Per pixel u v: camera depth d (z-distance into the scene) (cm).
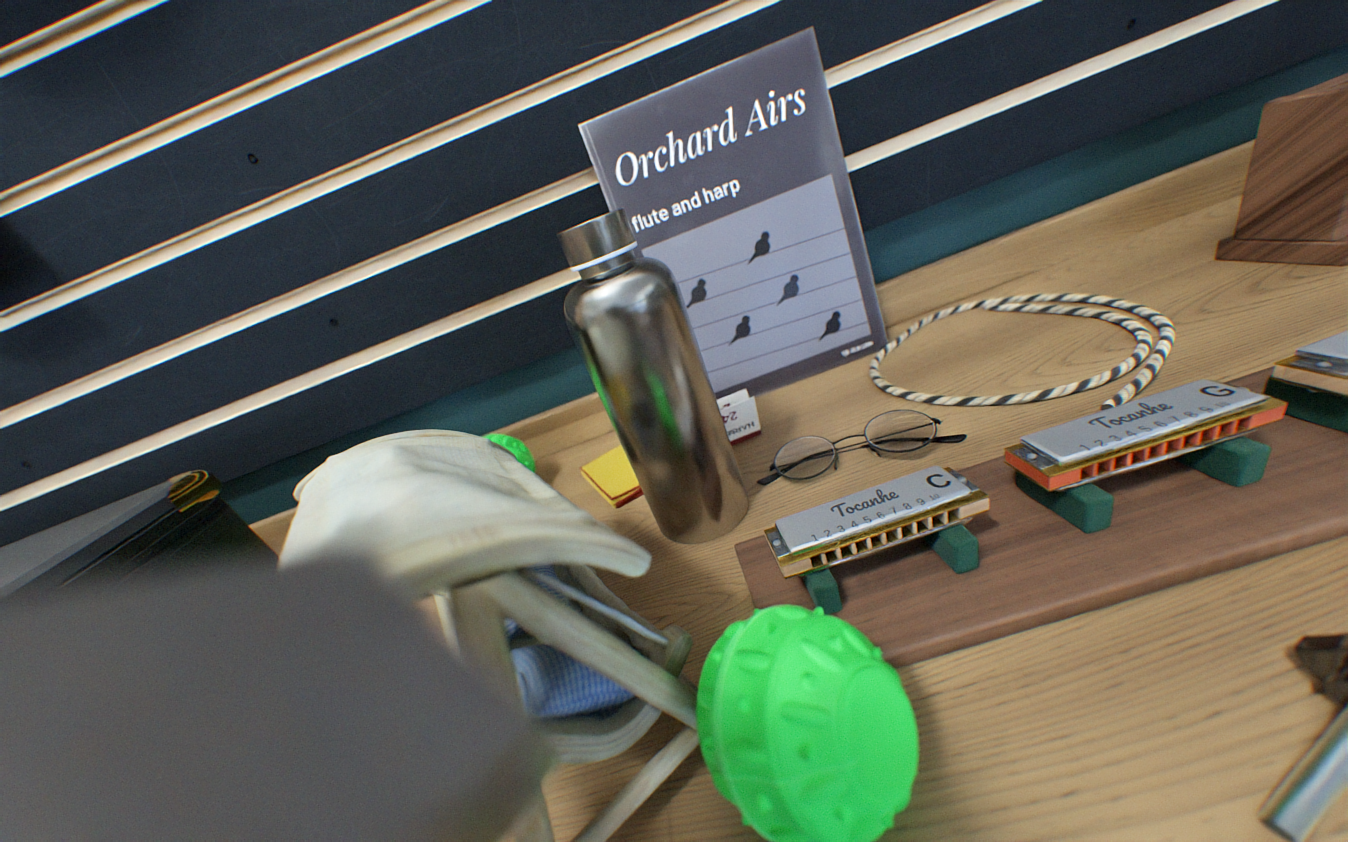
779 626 16.0
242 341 46.7
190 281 43.8
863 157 46.9
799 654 14.6
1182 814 13.8
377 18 37.2
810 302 46.0
